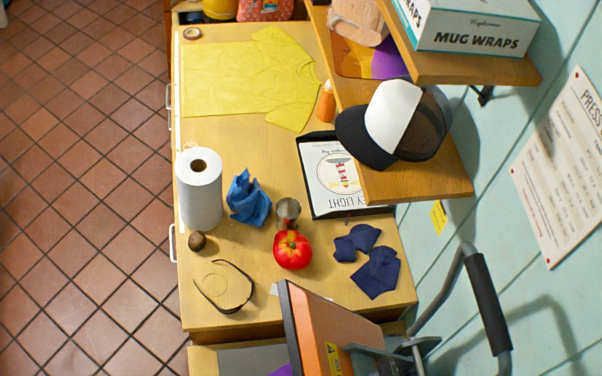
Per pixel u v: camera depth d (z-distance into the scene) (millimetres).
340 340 969
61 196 2446
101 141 2672
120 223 2402
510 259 940
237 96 1767
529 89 835
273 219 1505
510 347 658
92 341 2049
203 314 1314
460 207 1139
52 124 2705
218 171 1298
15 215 2346
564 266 769
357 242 1477
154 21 3304
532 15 733
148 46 3148
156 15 3345
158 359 2051
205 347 1400
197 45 1906
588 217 693
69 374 1945
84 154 2611
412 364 1199
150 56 3094
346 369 935
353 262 1452
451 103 1140
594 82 660
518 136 888
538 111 826
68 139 2656
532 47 807
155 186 2546
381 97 1033
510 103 901
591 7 635
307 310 911
